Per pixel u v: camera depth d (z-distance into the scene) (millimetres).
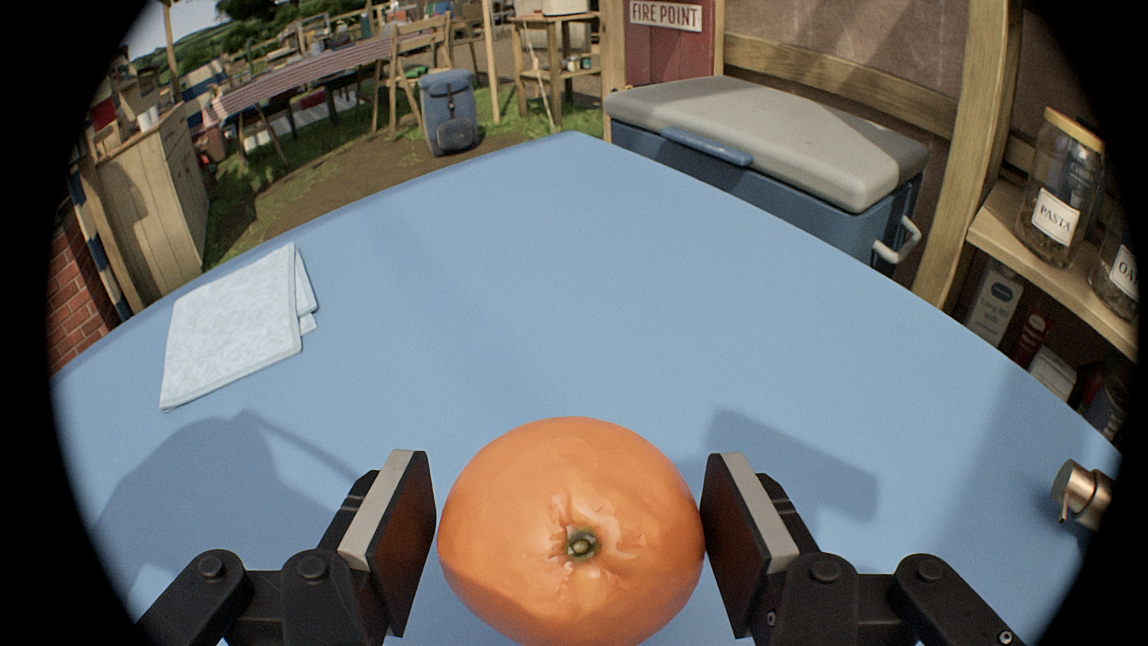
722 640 162
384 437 247
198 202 2172
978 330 635
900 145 570
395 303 339
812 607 57
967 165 390
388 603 70
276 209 2469
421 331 314
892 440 228
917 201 795
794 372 273
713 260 364
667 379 274
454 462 236
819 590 60
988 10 276
